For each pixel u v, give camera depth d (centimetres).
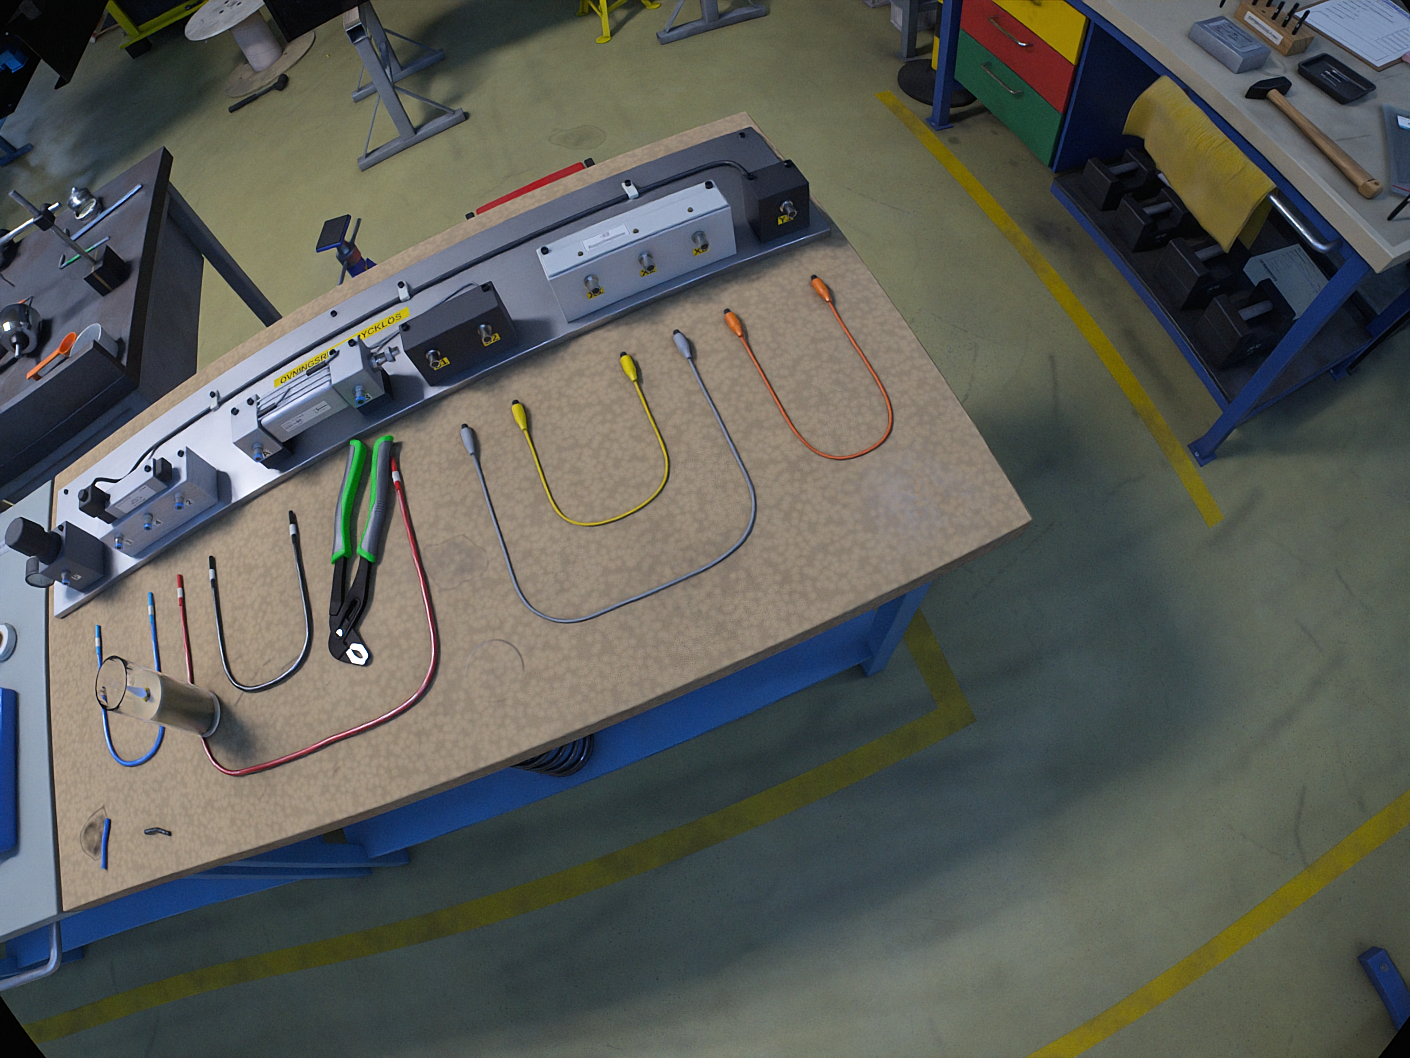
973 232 188.2
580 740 132.7
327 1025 128.9
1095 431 162.5
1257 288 137.5
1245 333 131.1
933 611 152.0
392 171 228.5
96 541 76.0
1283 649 136.3
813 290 78.4
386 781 63.7
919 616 152.0
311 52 285.2
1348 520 144.4
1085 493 157.2
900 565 66.1
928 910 129.3
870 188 197.7
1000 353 173.0
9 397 92.4
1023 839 131.9
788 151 206.9
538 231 84.4
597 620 67.5
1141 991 114.4
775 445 72.0
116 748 67.6
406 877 142.3
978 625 149.7
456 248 86.0
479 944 135.5
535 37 251.7
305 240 221.9
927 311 179.7
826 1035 121.7
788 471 70.8
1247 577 144.1
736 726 148.1
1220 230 109.7
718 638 65.6
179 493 71.5
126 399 94.4
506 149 223.2
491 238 85.8
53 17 207.6
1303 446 153.5
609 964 132.0
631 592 68.1
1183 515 152.0
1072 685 142.2
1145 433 160.7
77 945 122.7
